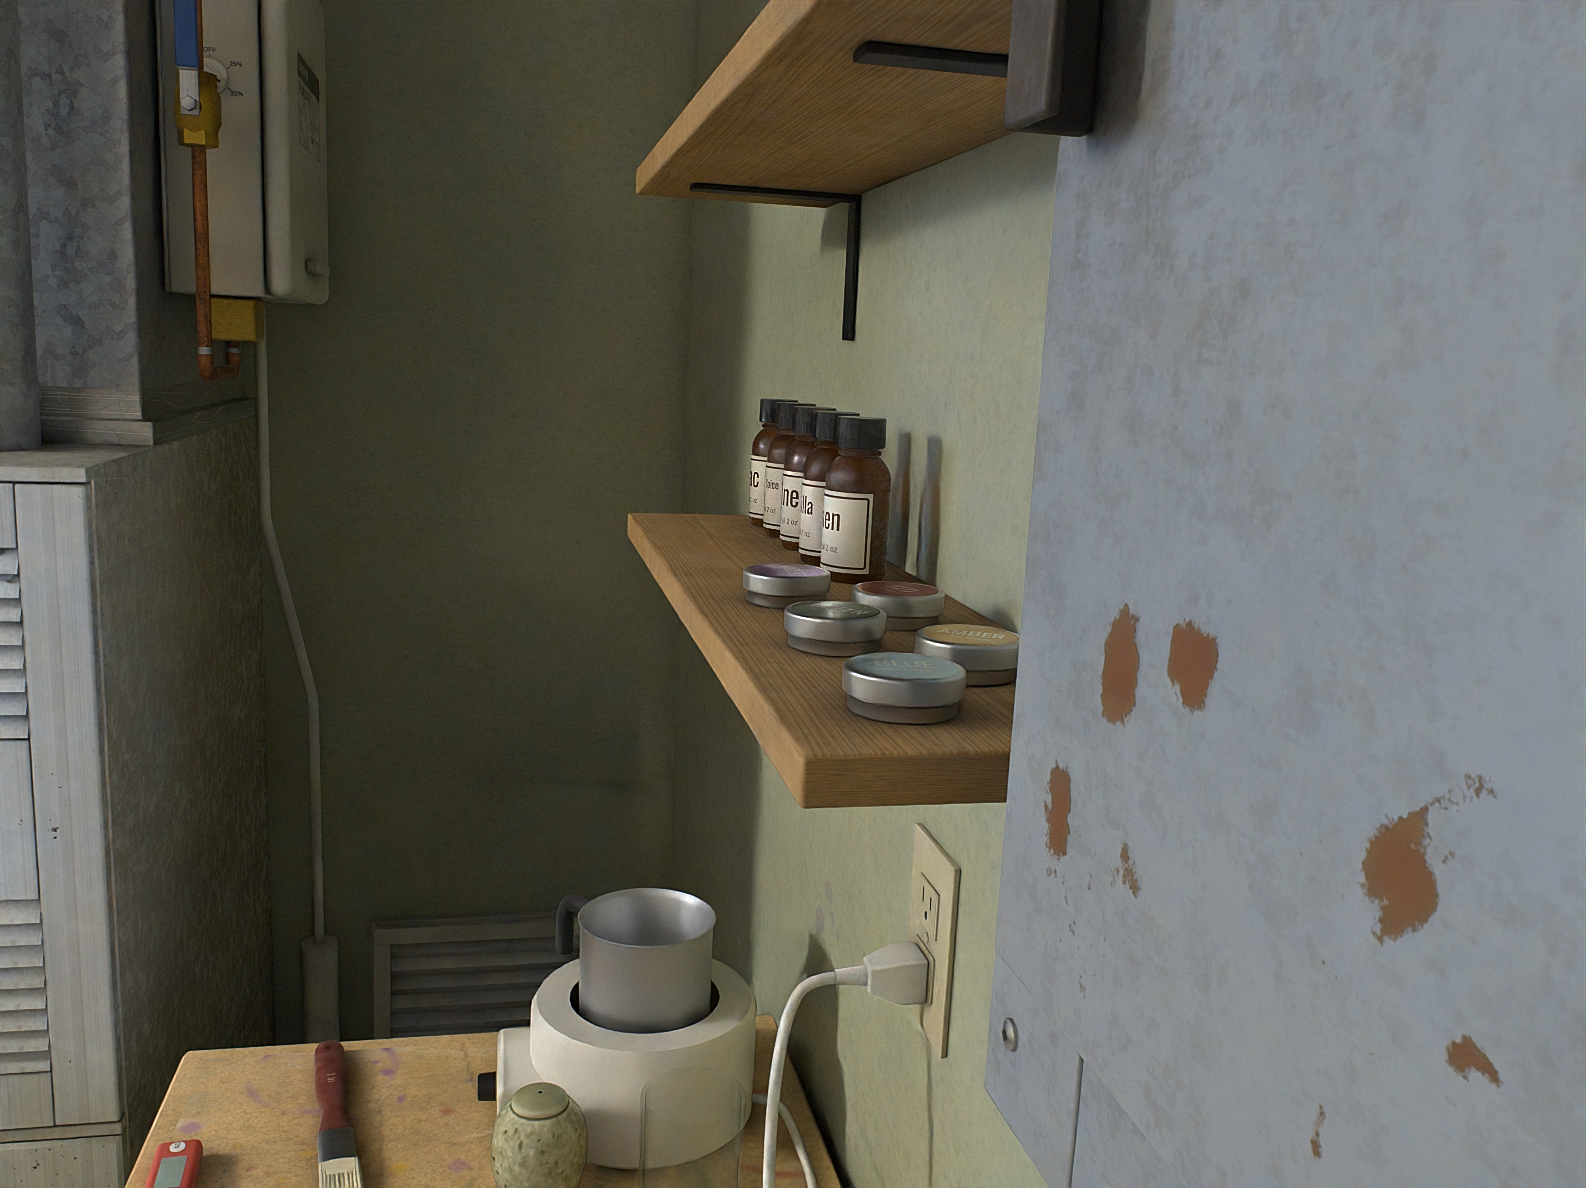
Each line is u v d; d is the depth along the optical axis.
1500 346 0.170
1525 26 0.166
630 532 0.997
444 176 1.671
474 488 1.753
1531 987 0.164
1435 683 0.181
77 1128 1.072
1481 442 0.173
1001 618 0.655
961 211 0.716
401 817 1.816
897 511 0.828
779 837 1.172
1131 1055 0.268
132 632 1.106
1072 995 0.296
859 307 0.920
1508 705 0.168
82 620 0.997
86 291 1.156
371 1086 0.996
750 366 1.323
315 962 1.770
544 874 1.876
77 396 1.170
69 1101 1.065
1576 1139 0.157
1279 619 0.218
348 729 1.778
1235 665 0.231
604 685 1.842
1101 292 0.283
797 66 0.513
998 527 0.660
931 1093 0.756
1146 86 0.264
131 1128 1.108
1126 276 0.272
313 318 1.670
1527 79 0.165
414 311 1.694
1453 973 0.177
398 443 1.721
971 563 0.697
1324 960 0.205
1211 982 0.238
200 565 1.355
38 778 1.012
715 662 0.599
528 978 1.852
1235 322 0.231
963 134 0.649
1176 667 0.250
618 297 1.745
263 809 1.725
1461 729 0.176
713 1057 0.911
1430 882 0.181
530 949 1.857
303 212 1.341
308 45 1.364
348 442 1.708
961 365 0.714
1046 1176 0.367
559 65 1.675
